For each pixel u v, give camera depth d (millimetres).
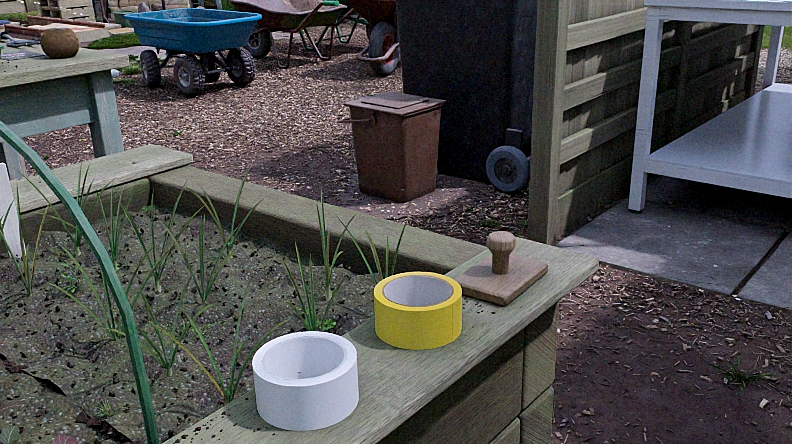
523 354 1059
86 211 1426
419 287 910
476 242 2729
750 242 2652
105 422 863
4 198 1258
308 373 790
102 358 995
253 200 1378
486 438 1014
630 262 2521
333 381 703
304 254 1290
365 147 3121
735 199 3050
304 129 4285
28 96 1596
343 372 712
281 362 771
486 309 924
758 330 2108
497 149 3139
